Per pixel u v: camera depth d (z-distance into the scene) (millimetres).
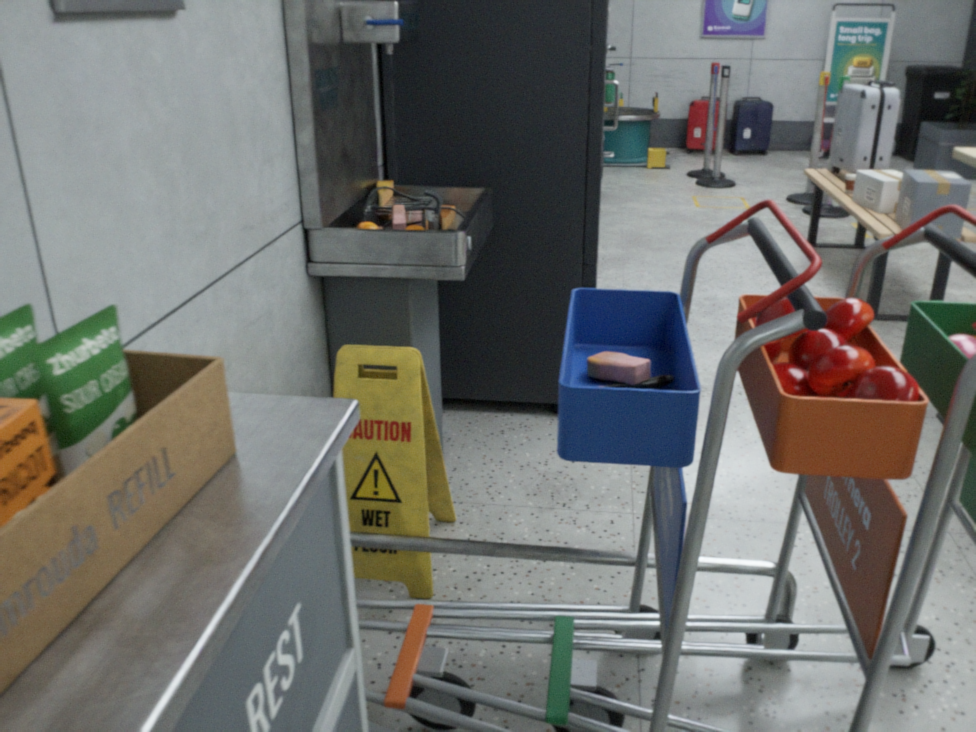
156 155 1360
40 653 498
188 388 642
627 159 7884
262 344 1838
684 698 1801
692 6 8198
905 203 3724
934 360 1346
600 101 2582
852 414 1108
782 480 2628
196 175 1499
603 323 1563
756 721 1738
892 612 1155
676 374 1447
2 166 1005
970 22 7901
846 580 1369
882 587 1199
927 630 1828
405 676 1588
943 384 1307
